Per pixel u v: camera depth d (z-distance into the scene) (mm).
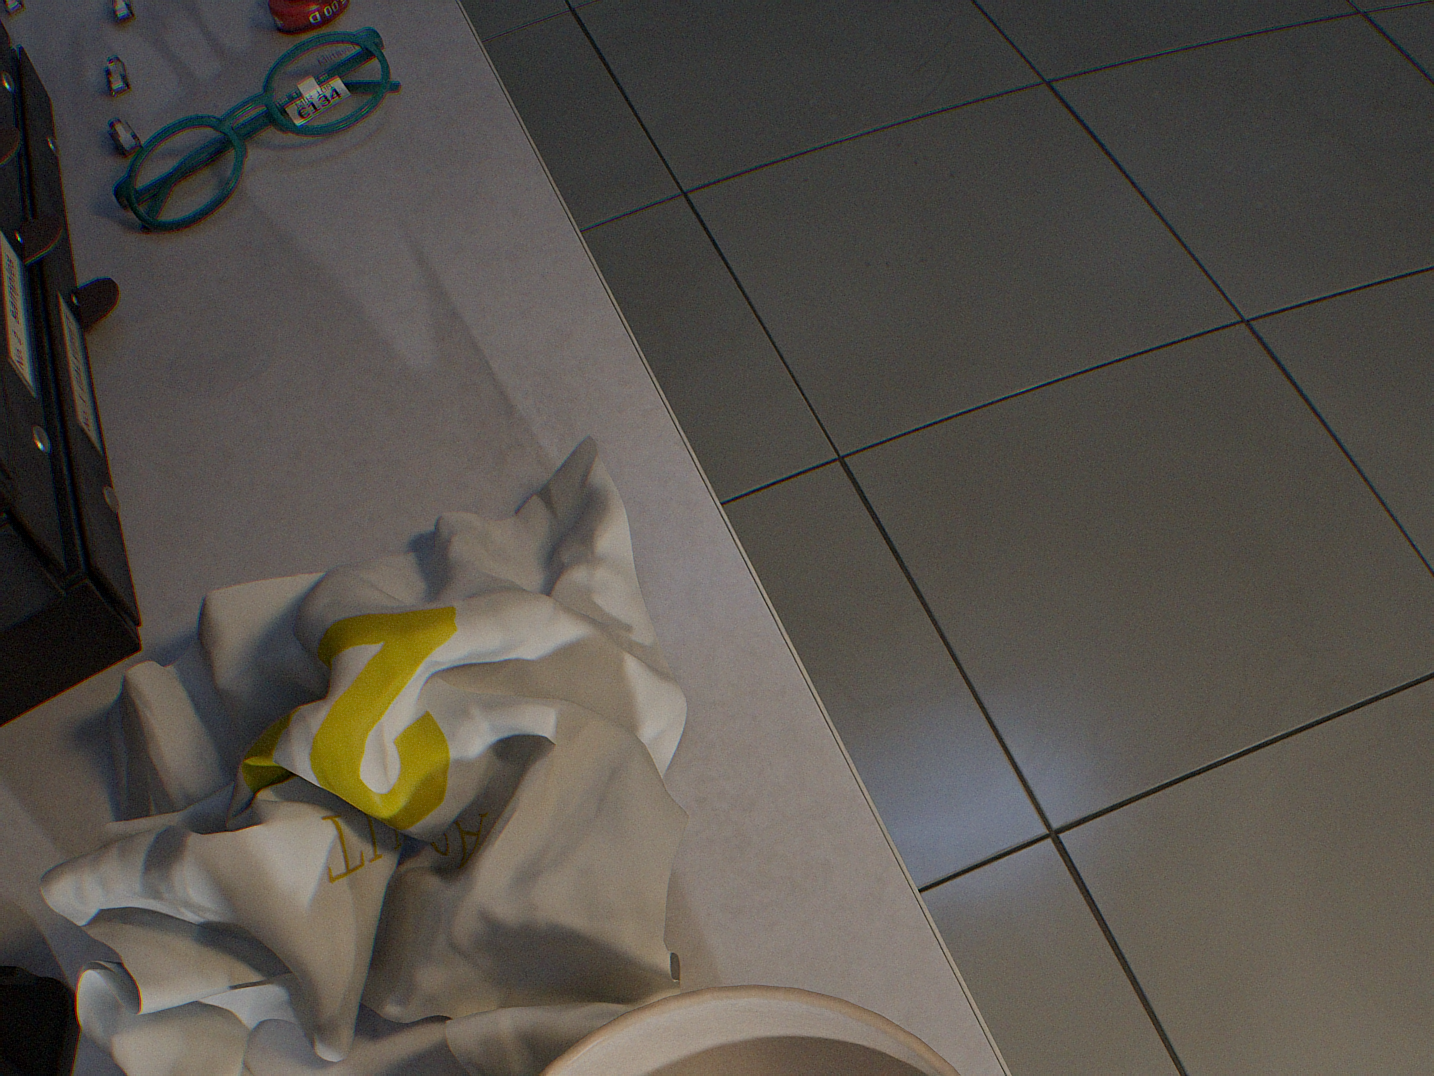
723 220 1621
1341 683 1424
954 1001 433
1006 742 1406
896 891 444
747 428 1521
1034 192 1630
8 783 460
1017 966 1340
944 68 1705
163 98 571
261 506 491
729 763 457
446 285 521
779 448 1512
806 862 447
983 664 1431
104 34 593
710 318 1571
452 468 493
